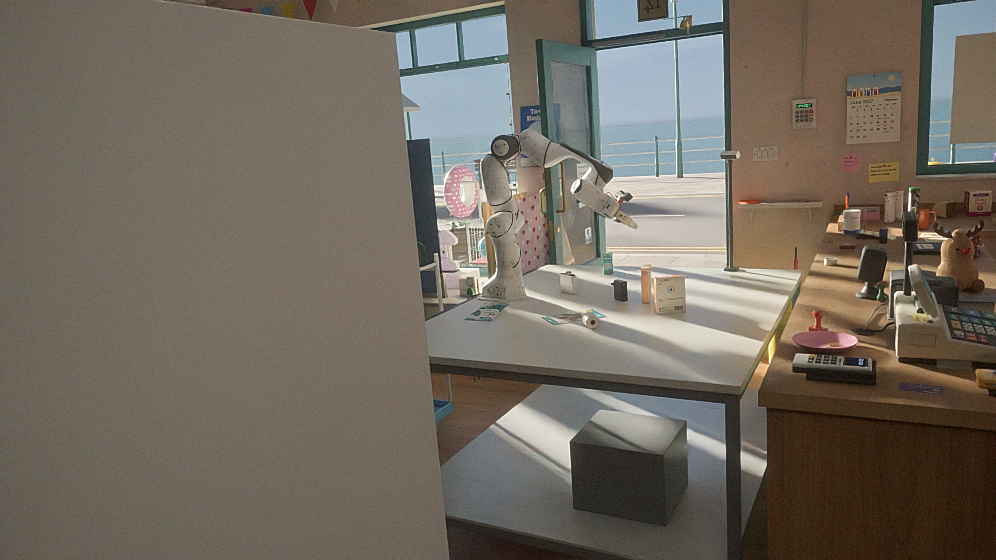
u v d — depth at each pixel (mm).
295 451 470
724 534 2276
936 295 2014
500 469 2844
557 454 2935
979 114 3926
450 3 5108
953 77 3946
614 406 3388
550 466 2835
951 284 2007
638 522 2385
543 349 2376
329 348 496
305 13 5726
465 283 4897
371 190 532
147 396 374
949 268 2330
